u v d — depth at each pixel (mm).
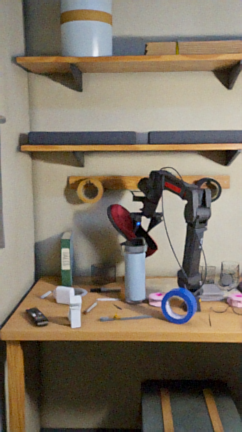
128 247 1749
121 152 2079
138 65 1842
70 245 1987
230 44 1743
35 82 2049
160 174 1764
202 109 2039
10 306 1758
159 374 2225
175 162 2076
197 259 1682
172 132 1813
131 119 2056
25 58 1761
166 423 1813
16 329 1560
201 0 1975
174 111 2044
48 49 2027
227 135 1810
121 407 2256
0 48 1653
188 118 2046
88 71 1989
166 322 1605
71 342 2218
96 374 2237
